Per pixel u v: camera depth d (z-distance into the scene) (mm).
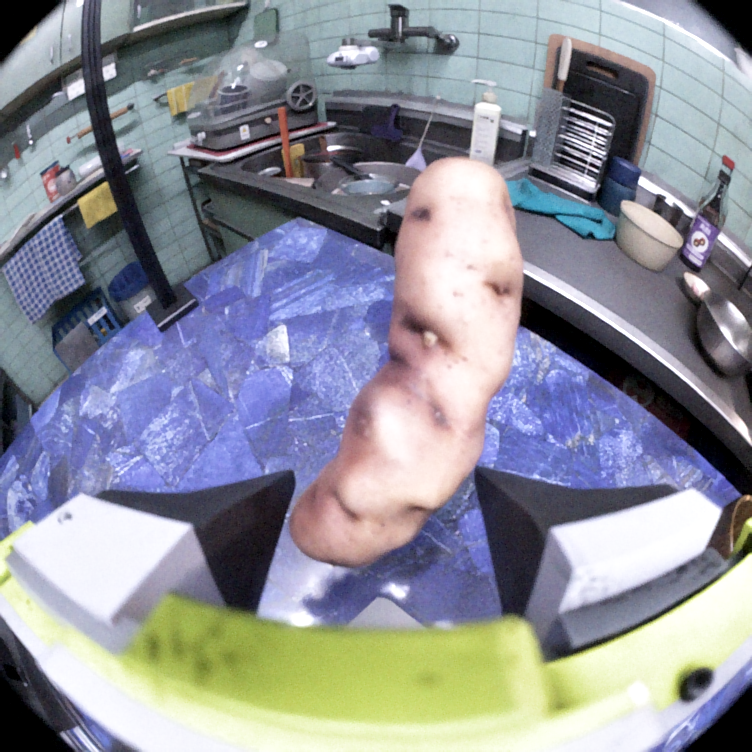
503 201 80
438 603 186
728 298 370
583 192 510
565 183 526
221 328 341
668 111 319
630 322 307
